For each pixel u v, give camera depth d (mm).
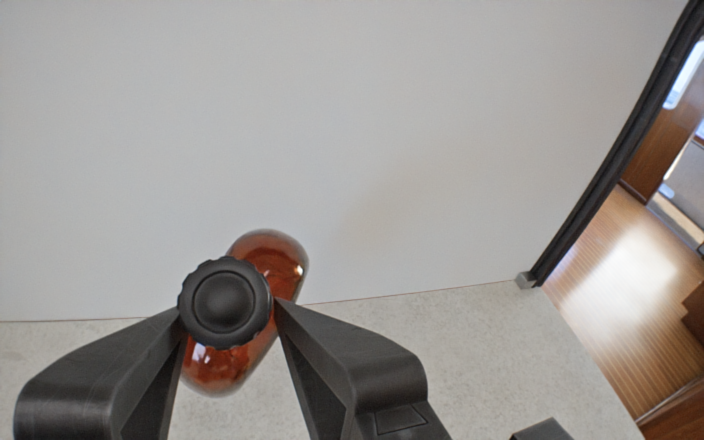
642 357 1485
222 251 412
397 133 362
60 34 210
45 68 221
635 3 308
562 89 374
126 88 257
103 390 54
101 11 211
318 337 92
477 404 444
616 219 2651
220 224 383
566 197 524
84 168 291
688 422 727
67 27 208
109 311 430
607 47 344
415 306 568
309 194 388
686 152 3151
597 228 2448
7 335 374
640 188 3092
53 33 207
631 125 432
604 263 2088
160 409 87
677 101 2572
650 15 322
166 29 237
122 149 292
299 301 522
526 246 591
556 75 358
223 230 390
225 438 358
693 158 3073
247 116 307
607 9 309
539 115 393
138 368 68
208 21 243
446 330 539
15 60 208
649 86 391
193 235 383
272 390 416
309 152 351
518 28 309
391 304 563
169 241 379
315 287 508
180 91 274
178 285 431
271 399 406
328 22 268
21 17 191
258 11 248
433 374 473
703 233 2934
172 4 226
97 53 230
